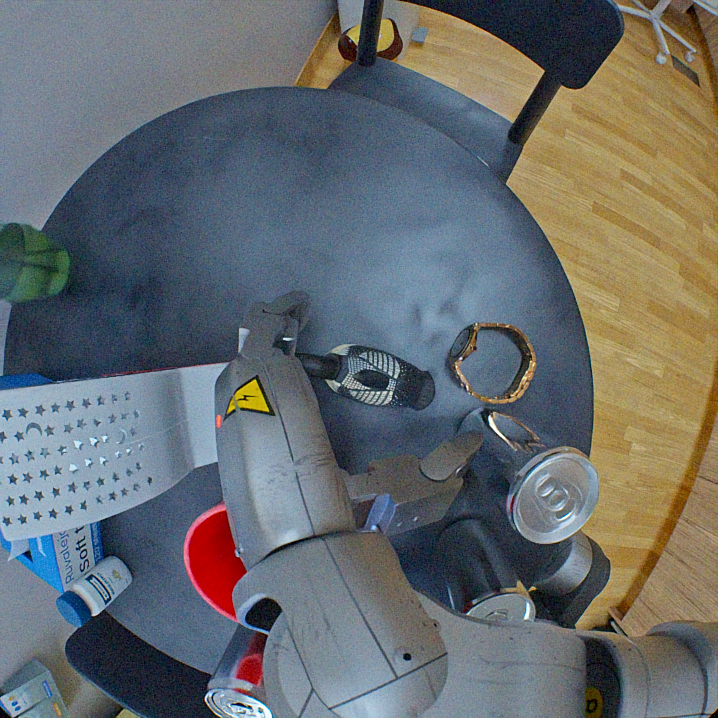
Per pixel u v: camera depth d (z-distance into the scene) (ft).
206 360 0.954
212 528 0.740
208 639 0.993
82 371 0.984
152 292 0.959
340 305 0.929
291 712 0.169
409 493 0.432
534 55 1.247
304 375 0.453
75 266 0.976
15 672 0.892
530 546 0.918
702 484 2.682
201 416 0.764
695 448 3.103
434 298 0.915
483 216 0.900
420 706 0.177
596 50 0.961
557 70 1.211
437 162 0.902
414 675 0.194
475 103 1.798
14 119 0.731
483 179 0.896
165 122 0.943
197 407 0.759
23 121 0.778
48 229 0.982
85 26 0.773
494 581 0.612
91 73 0.971
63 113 0.954
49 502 0.376
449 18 3.171
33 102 0.775
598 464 3.253
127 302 0.965
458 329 0.914
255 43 2.018
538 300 0.898
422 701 0.180
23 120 0.776
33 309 0.994
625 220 3.151
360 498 0.415
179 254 0.950
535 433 0.594
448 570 0.752
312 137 0.919
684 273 3.114
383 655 0.204
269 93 0.921
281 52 2.420
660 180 3.089
